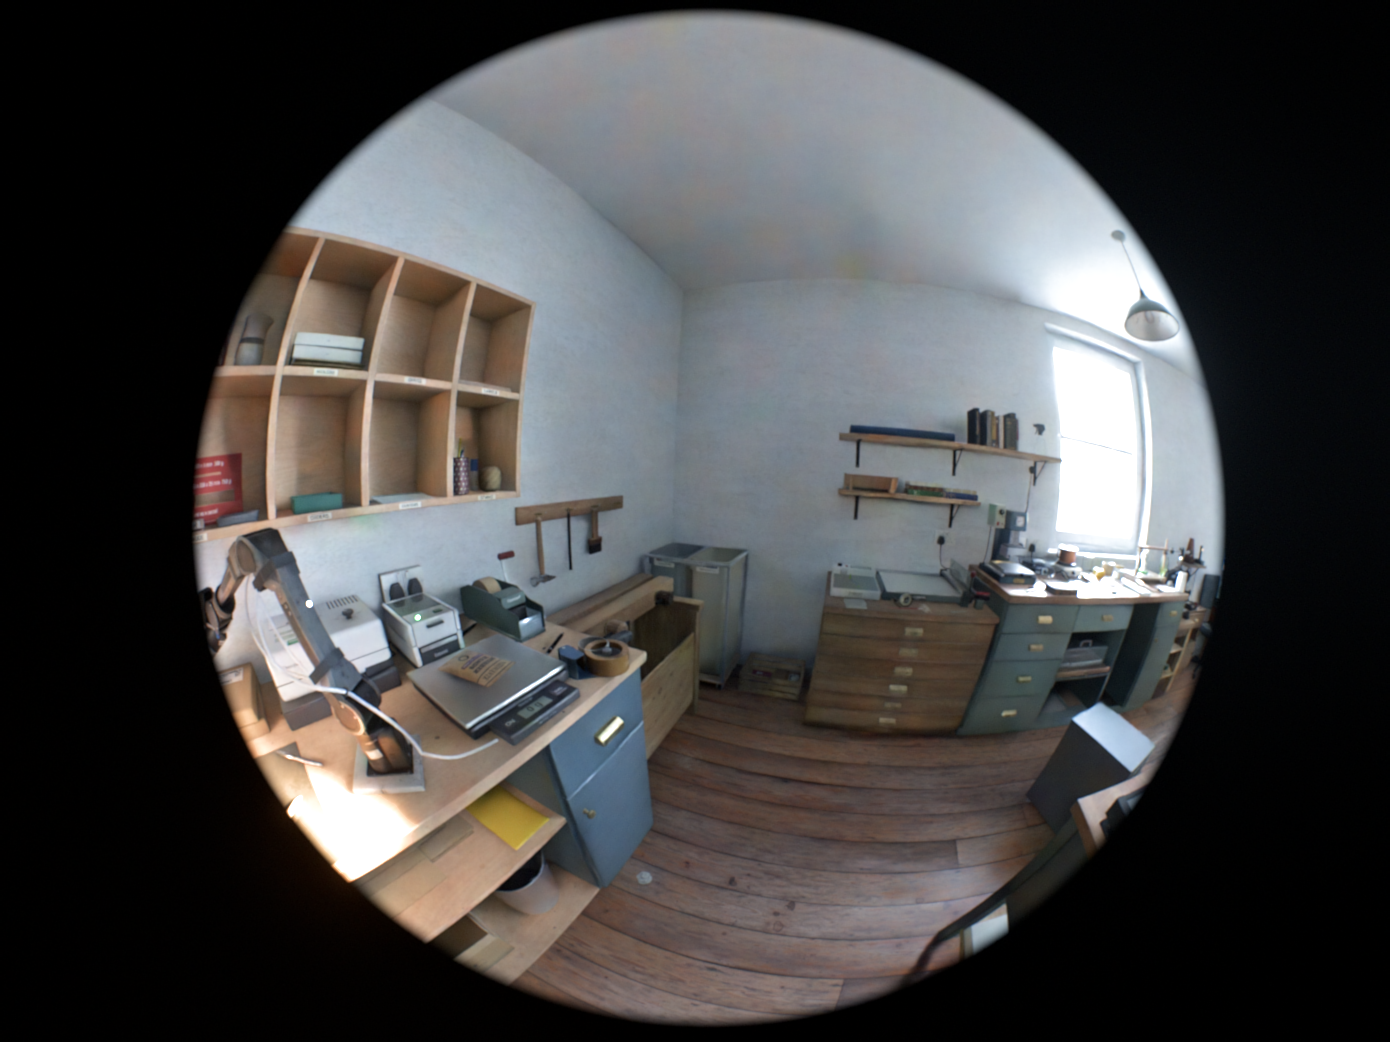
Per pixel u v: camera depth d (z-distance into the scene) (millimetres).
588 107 545
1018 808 734
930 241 1214
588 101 513
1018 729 1246
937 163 649
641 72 406
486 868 351
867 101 451
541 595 1335
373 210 352
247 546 164
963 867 575
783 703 1932
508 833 470
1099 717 622
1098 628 999
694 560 1961
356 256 326
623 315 1646
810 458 2106
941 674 1375
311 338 308
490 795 567
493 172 655
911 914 454
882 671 1481
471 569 1004
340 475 542
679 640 1803
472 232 718
